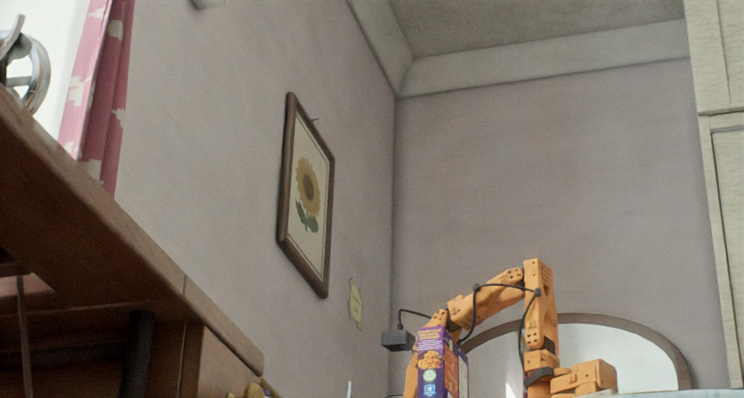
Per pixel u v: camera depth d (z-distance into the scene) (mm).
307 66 3073
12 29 1147
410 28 3736
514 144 3700
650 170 3525
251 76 2685
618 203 3503
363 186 3423
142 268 1038
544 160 3642
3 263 1045
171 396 1099
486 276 3510
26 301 1104
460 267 3549
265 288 2607
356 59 3516
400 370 3444
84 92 1743
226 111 2521
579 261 3449
